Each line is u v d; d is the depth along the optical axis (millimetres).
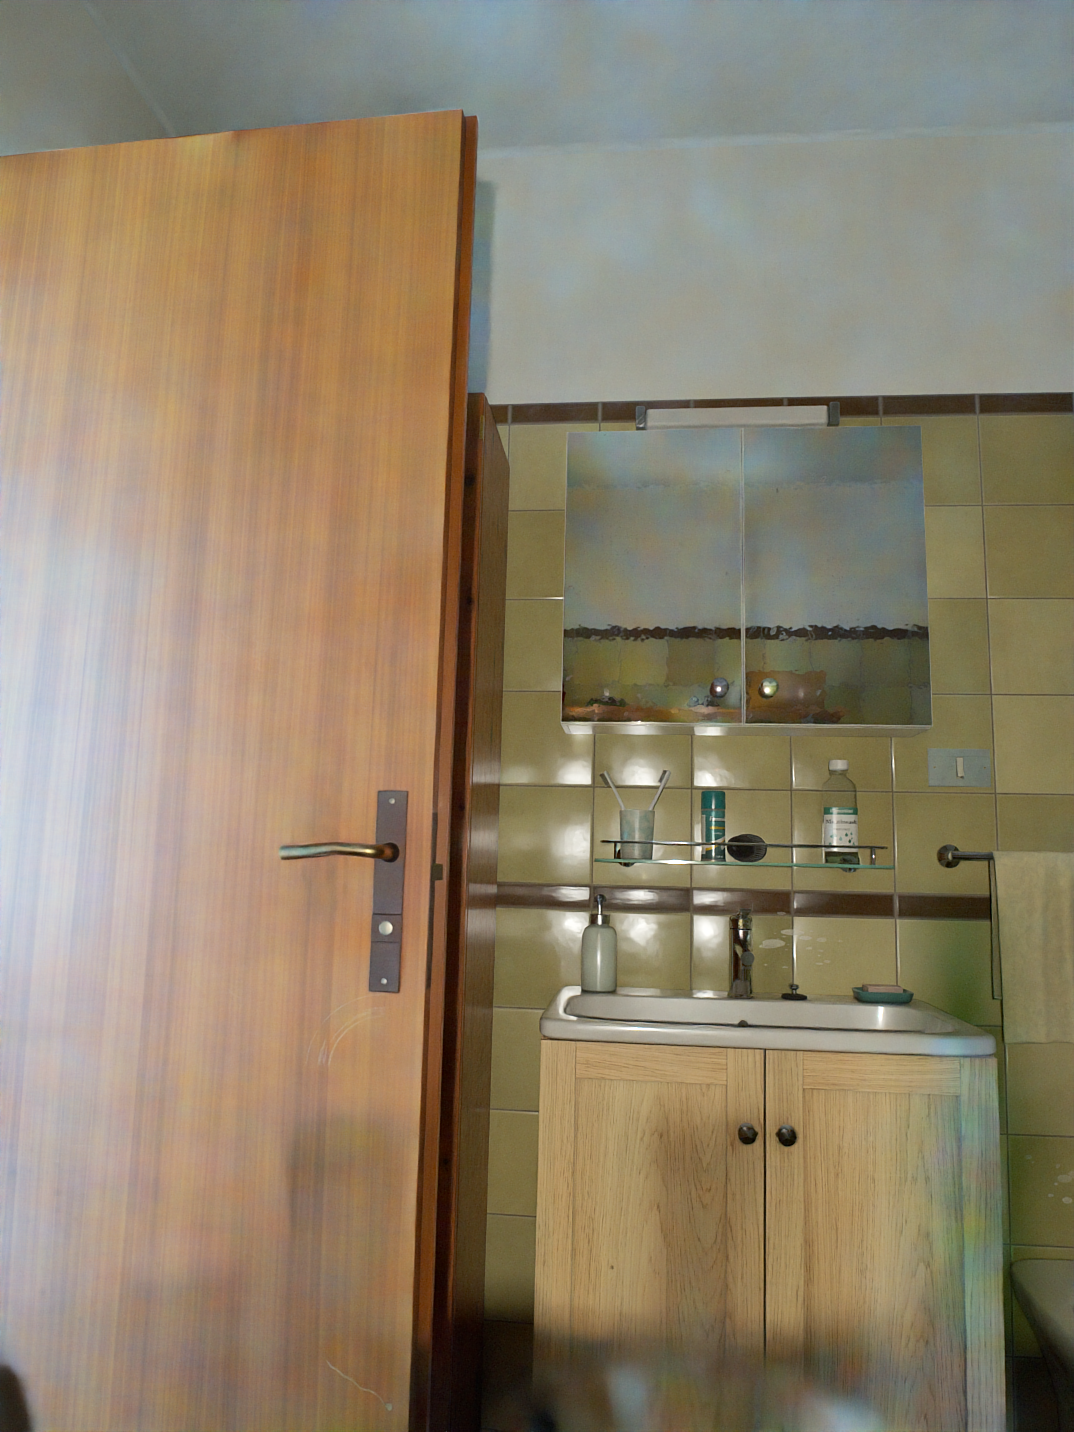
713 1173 1459
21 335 1367
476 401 1784
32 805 1255
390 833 1177
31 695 1279
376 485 1251
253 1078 1160
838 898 1921
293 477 1270
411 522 1237
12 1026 1214
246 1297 1123
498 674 1989
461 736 1693
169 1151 1162
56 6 1772
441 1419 1531
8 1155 1190
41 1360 1146
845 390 2081
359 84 2066
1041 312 2059
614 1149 1480
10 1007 1219
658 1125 1478
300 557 1252
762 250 2151
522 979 1966
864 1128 1445
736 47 1944
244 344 1311
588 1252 1462
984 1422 1360
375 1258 1108
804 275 2131
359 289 1298
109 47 1954
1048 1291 1613
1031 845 1895
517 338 2184
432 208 1300
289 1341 1108
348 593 1235
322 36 1942
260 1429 1098
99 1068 1190
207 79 2058
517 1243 1891
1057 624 1952
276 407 1289
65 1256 1161
